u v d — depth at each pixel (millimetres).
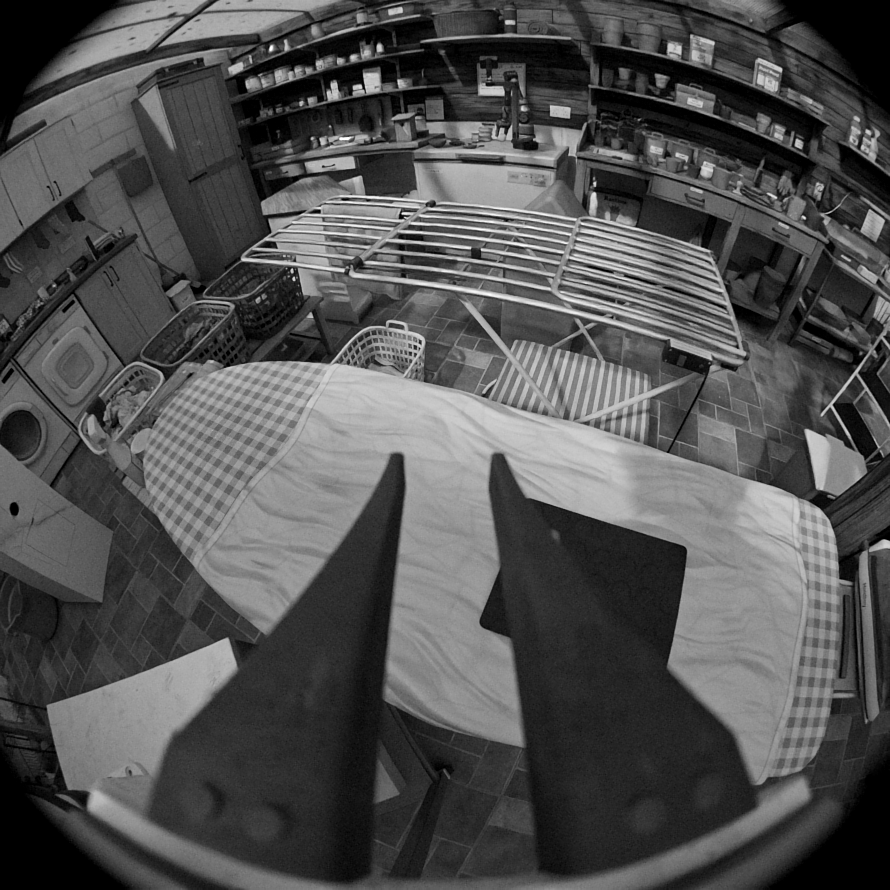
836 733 586
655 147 1612
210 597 1219
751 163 1456
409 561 381
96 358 1762
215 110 1800
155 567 1289
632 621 319
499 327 2035
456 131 2214
